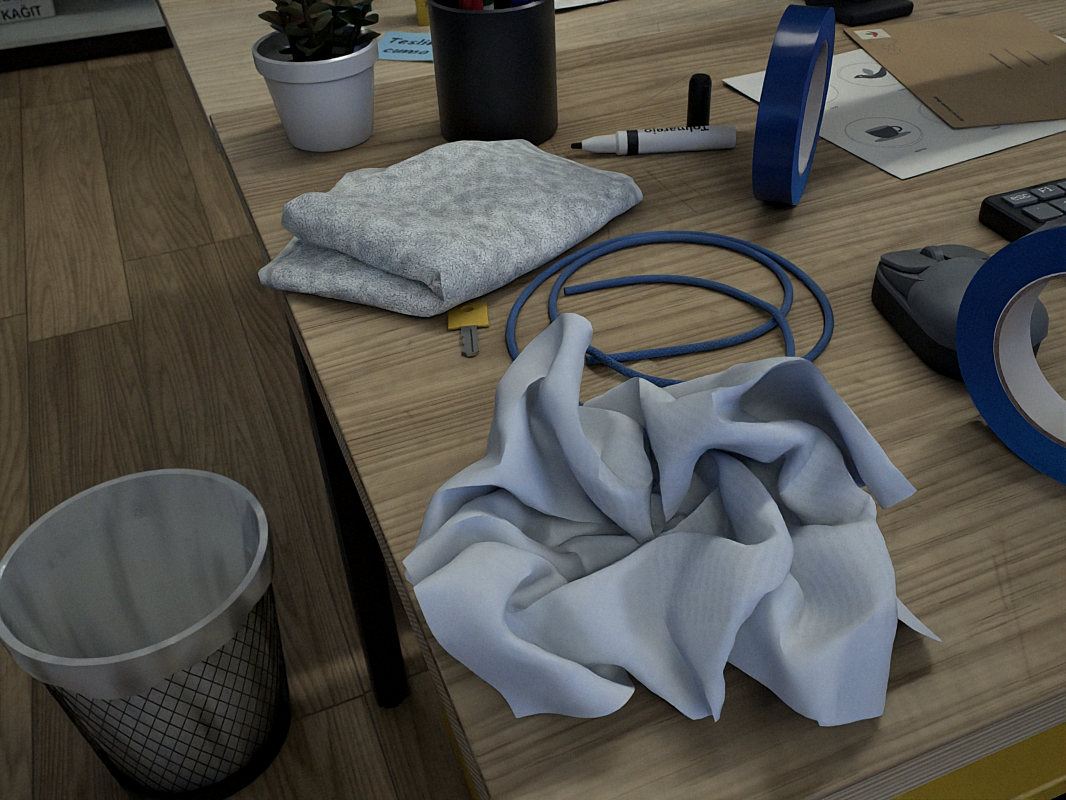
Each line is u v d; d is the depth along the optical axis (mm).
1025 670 365
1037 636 377
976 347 447
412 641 1312
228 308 1979
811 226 631
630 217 651
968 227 622
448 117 737
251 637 1061
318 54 720
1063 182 626
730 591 332
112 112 2813
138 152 2592
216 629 974
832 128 745
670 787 334
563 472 410
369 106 749
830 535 353
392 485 456
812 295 568
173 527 1175
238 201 2350
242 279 2066
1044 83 790
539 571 366
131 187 2429
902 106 771
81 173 2502
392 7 1093
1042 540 414
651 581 365
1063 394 489
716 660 330
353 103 731
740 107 786
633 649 346
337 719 1223
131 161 2549
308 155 747
